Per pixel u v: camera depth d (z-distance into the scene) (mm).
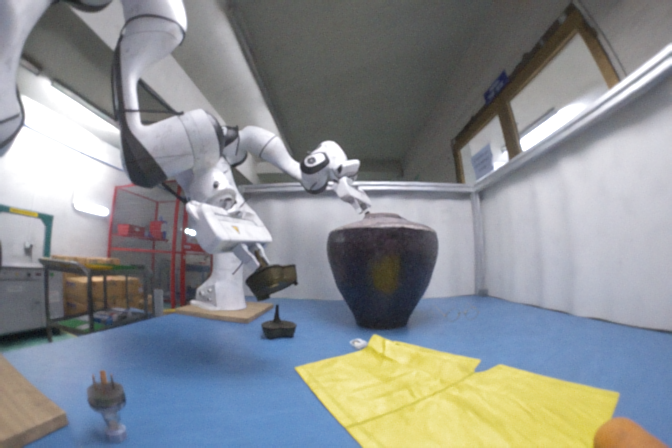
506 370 308
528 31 811
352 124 2884
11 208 1176
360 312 667
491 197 1076
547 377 247
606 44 412
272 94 2211
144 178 306
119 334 424
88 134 2356
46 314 838
